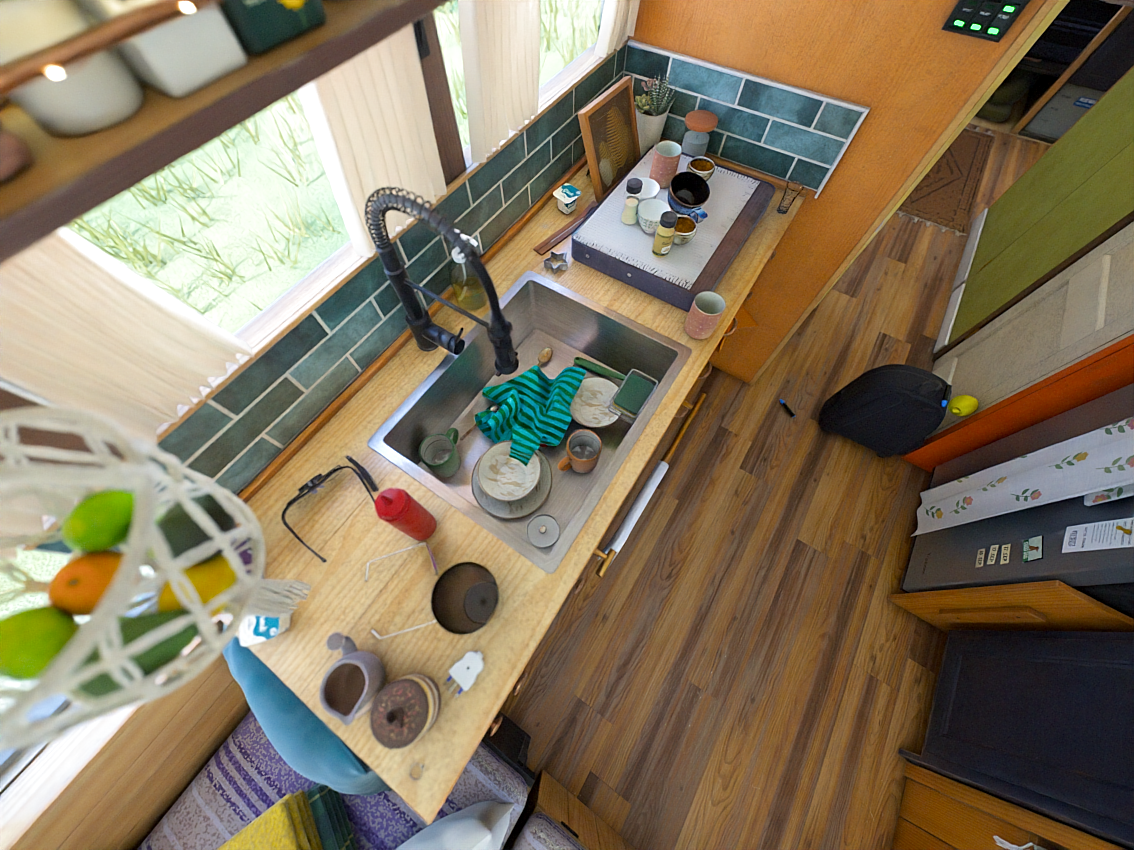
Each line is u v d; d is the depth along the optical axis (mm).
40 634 384
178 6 328
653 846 1259
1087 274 1372
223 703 984
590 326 1098
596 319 1060
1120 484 941
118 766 798
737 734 1378
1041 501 1100
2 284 397
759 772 1333
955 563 1335
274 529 805
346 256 799
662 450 1837
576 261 1115
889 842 1254
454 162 879
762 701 1418
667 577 1601
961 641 1326
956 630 1390
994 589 1172
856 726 1383
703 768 1340
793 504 1720
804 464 1797
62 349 471
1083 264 1415
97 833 841
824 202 1219
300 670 698
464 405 1128
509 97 863
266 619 687
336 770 701
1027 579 1103
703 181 1069
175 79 366
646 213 1069
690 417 1027
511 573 762
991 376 1562
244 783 982
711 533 1672
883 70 949
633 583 1593
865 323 2134
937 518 1441
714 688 1437
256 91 393
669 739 1375
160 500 339
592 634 1517
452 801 964
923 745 1355
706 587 1582
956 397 1542
